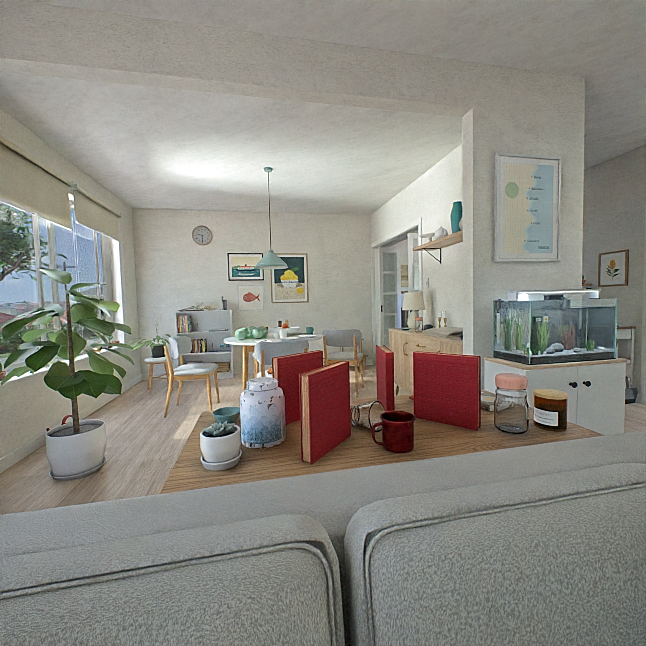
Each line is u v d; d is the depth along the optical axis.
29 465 2.401
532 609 0.408
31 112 2.507
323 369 0.820
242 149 3.192
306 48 1.880
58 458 2.139
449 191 3.417
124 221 4.691
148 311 5.096
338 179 4.036
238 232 5.310
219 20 1.739
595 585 0.425
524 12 1.737
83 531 0.490
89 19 1.658
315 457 0.767
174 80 1.783
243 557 0.388
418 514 0.437
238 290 5.328
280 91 1.898
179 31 1.743
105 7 1.647
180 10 1.674
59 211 3.097
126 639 0.334
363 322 5.811
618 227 3.578
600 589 0.425
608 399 1.945
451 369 0.961
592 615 0.423
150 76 1.747
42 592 0.347
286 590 0.371
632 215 3.442
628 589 0.432
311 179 4.014
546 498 0.474
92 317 2.352
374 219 5.573
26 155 2.619
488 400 1.124
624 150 3.429
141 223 5.017
